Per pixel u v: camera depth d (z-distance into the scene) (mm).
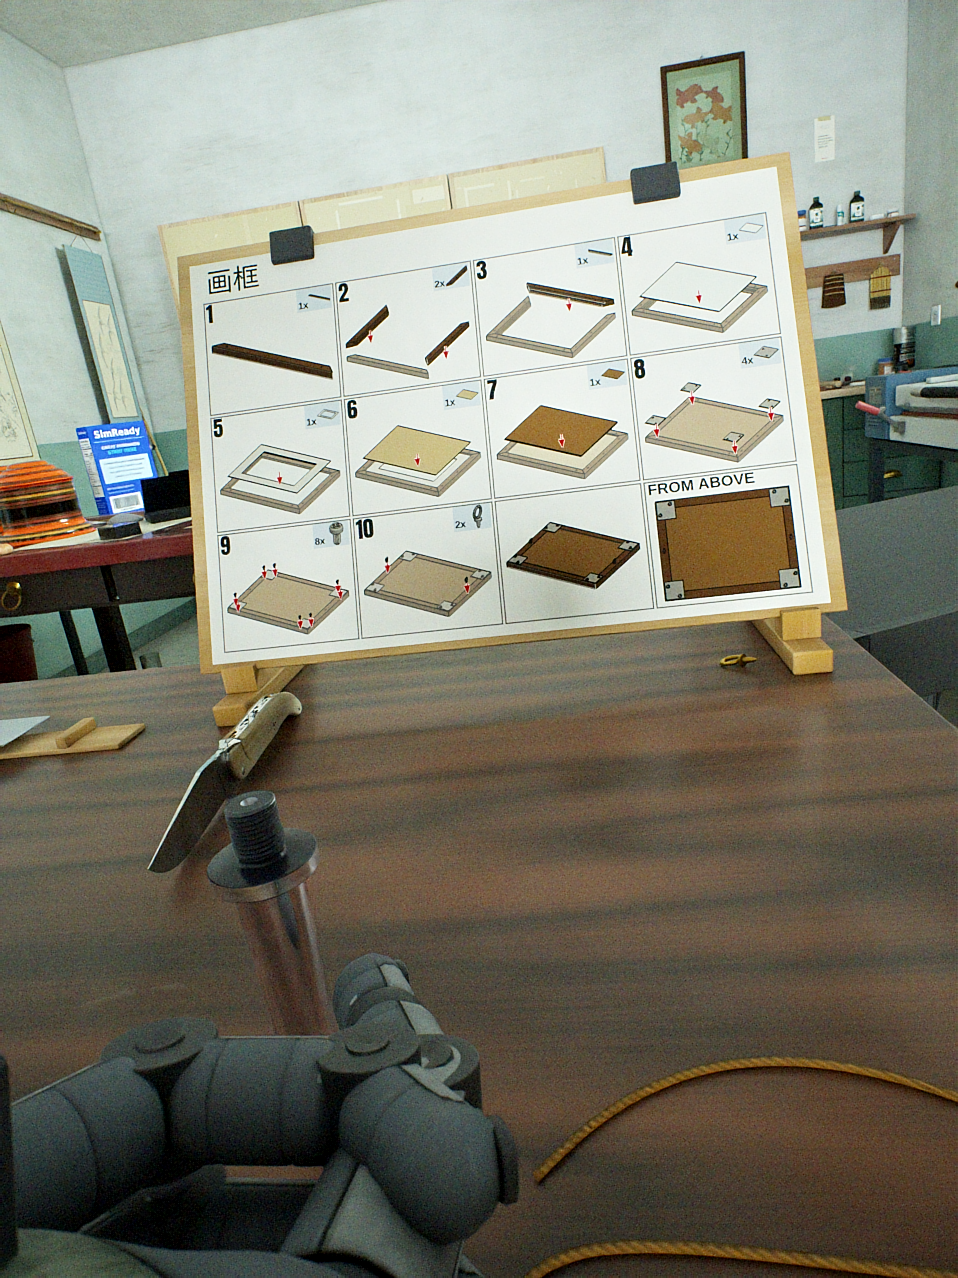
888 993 239
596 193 547
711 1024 237
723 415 523
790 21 3767
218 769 416
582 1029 242
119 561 1986
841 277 4007
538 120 3987
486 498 541
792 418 517
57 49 3924
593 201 546
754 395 522
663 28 3822
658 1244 176
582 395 537
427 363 554
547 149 4022
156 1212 120
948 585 899
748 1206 184
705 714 453
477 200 4072
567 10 3836
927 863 296
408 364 556
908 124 3821
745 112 3876
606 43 3862
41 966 308
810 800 349
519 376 544
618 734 442
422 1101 106
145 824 414
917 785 350
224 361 575
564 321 543
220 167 4189
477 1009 255
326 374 564
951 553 1031
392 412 555
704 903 291
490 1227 187
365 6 3908
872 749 387
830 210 3988
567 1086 222
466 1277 106
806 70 3819
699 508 521
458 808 385
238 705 533
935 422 2244
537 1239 183
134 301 4438
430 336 555
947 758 369
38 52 3927
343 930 305
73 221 3991
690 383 528
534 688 530
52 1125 106
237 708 533
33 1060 260
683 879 307
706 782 377
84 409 4012
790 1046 225
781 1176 190
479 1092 133
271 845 192
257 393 570
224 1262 75
